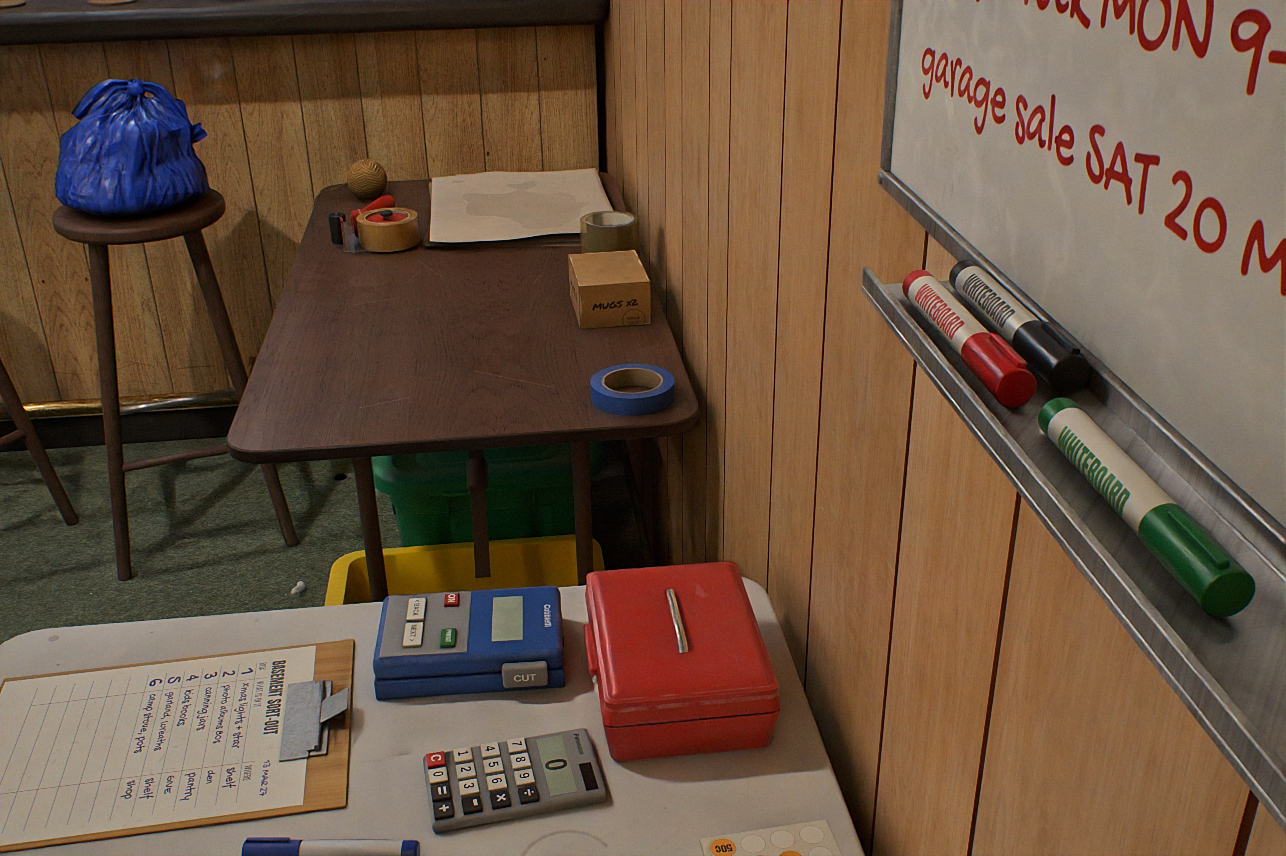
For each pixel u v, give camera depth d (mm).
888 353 888
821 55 1012
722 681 1037
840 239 993
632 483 2879
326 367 1796
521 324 1930
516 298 2029
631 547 2743
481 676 1133
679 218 1880
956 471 766
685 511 2042
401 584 2201
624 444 3050
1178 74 470
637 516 2782
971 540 749
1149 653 387
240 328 3107
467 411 1662
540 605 1190
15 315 3025
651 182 2193
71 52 2776
